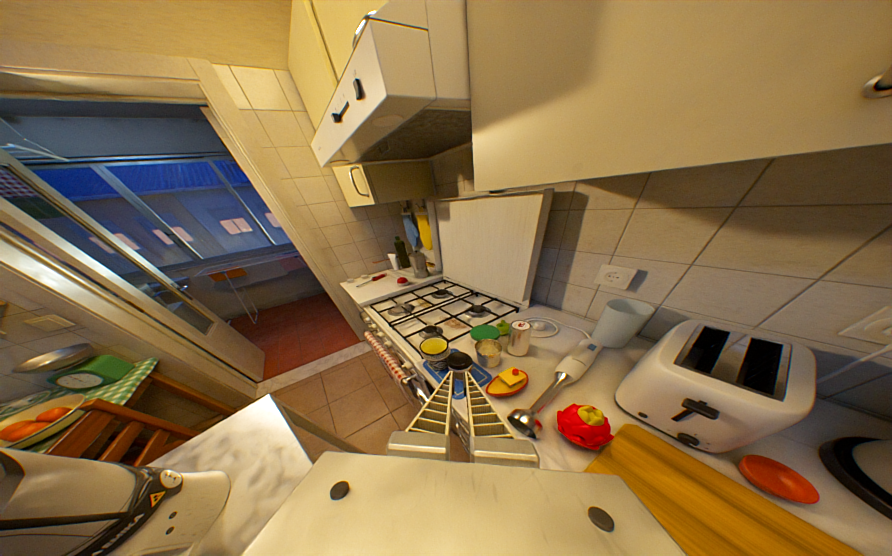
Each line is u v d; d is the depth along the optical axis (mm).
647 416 399
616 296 629
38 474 208
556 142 287
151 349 1096
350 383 1589
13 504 187
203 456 441
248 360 1721
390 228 1417
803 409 269
